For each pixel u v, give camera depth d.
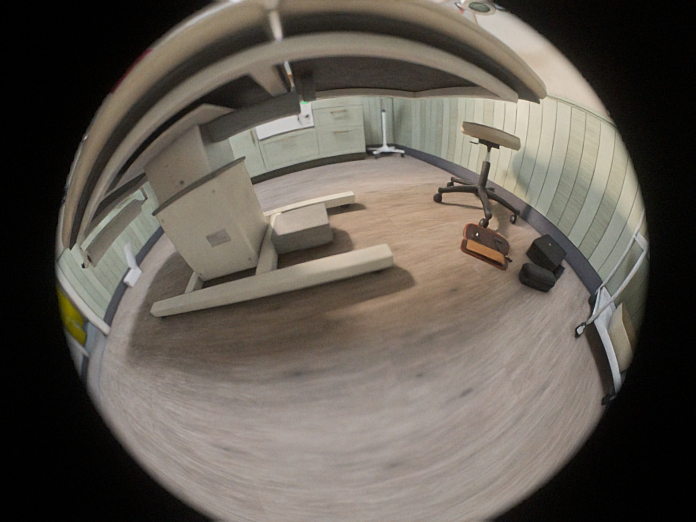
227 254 0.496
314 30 0.074
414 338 0.381
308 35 0.083
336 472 0.157
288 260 0.628
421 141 1.503
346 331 0.415
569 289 0.328
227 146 0.399
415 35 0.081
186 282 0.596
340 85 0.425
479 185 0.732
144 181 0.371
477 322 0.375
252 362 0.356
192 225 0.380
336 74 0.299
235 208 0.427
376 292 0.493
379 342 0.386
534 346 0.264
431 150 1.418
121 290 0.538
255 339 0.406
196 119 0.185
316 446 0.208
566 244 0.418
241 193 0.474
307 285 0.494
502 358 0.283
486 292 0.435
